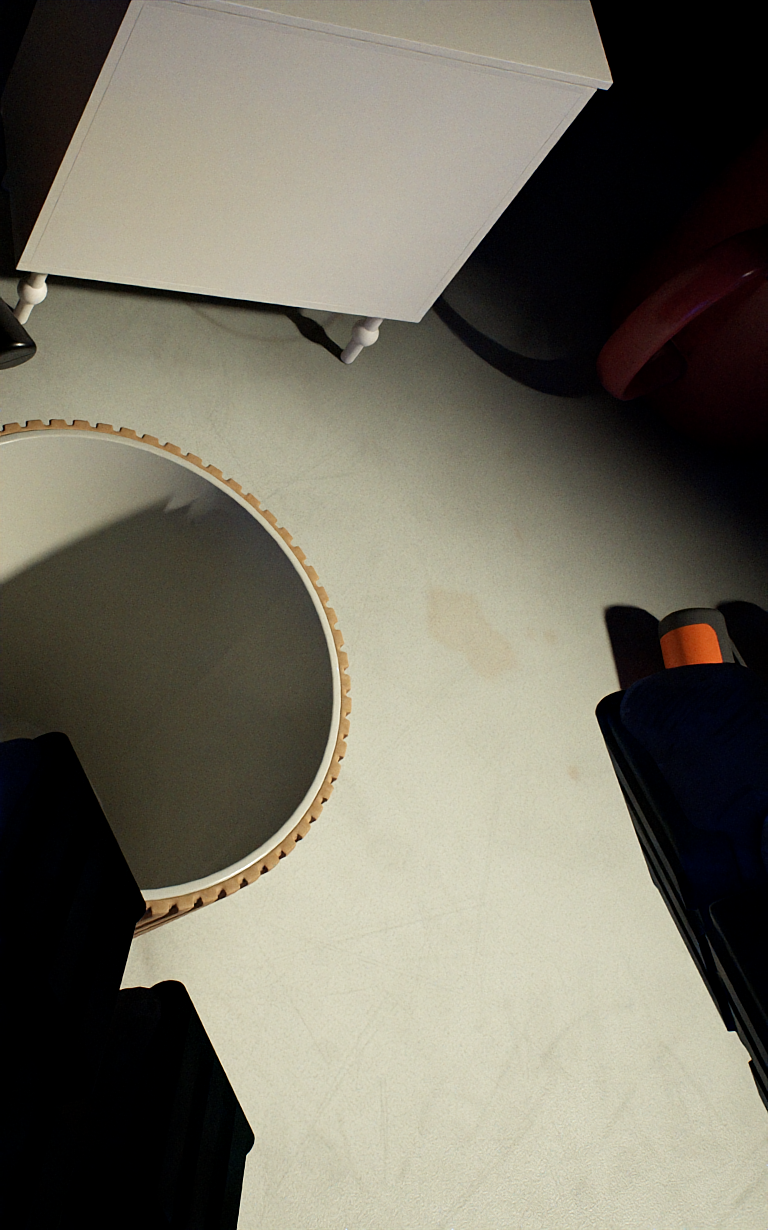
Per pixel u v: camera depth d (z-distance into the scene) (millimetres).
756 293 538
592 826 499
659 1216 450
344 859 462
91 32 418
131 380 508
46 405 492
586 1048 465
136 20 397
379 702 490
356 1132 428
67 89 435
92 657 414
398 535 520
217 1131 150
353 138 444
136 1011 150
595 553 549
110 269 477
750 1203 463
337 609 499
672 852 125
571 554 544
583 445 569
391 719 489
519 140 454
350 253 486
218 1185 148
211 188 453
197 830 388
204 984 430
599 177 635
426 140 448
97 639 409
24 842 131
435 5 425
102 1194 132
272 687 373
